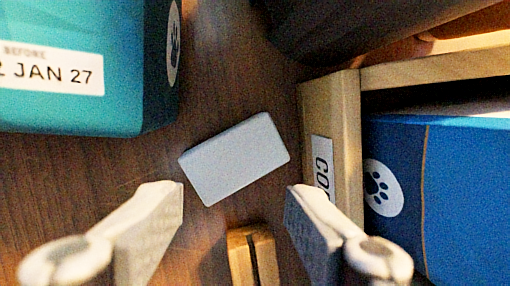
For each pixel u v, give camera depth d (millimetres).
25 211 148
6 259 150
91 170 153
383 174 127
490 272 82
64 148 147
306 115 161
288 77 173
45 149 145
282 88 173
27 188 146
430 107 124
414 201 110
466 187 85
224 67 161
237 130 149
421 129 102
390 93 179
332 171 134
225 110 166
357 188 125
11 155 142
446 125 92
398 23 92
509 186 72
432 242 104
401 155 113
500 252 78
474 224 85
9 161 142
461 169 86
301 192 72
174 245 174
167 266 175
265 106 172
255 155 155
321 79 132
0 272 151
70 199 153
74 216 155
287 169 185
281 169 183
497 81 201
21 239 150
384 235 139
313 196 69
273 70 169
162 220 58
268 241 160
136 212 52
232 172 153
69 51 67
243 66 164
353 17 96
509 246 75
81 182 153
